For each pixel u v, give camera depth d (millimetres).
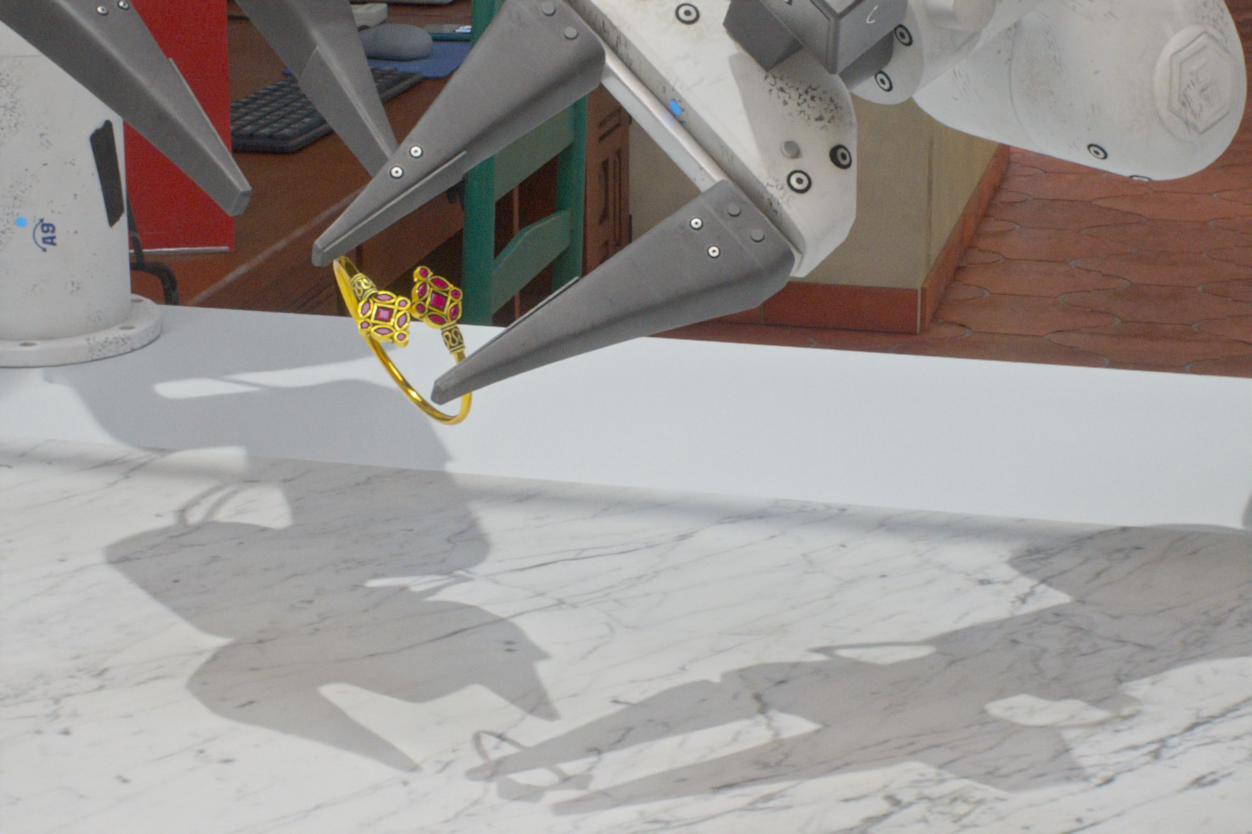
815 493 1210
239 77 3133
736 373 1389
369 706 982
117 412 1326
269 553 1134
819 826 888
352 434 1292
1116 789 913
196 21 2276
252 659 1024
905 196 4874
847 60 870
